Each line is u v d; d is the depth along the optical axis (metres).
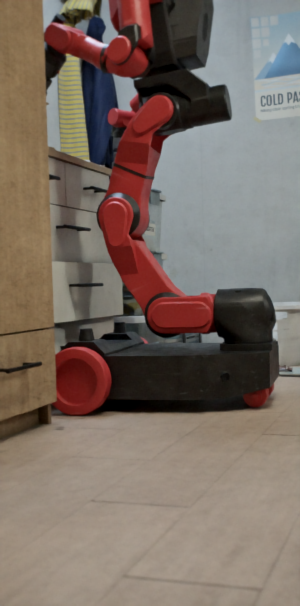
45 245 2.095
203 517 1.249
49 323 2.110
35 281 2.037
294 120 3.753
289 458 1.642
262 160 3.811
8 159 1.913
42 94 2.094
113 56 2.152
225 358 2.240
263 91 3.793
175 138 3.948
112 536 1.169
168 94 2.377
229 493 1.386
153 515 1.268
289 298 3.797
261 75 3.793
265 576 0.993
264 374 2.254
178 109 2.375
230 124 3.854
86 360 2.239
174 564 1.045
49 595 0.953
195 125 2.418
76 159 2.632
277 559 1.052
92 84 3.768
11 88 1.934
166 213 3.980
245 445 1.785
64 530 1.205
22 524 1.242
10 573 1.030
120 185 2.440
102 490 1.432
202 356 2.233
